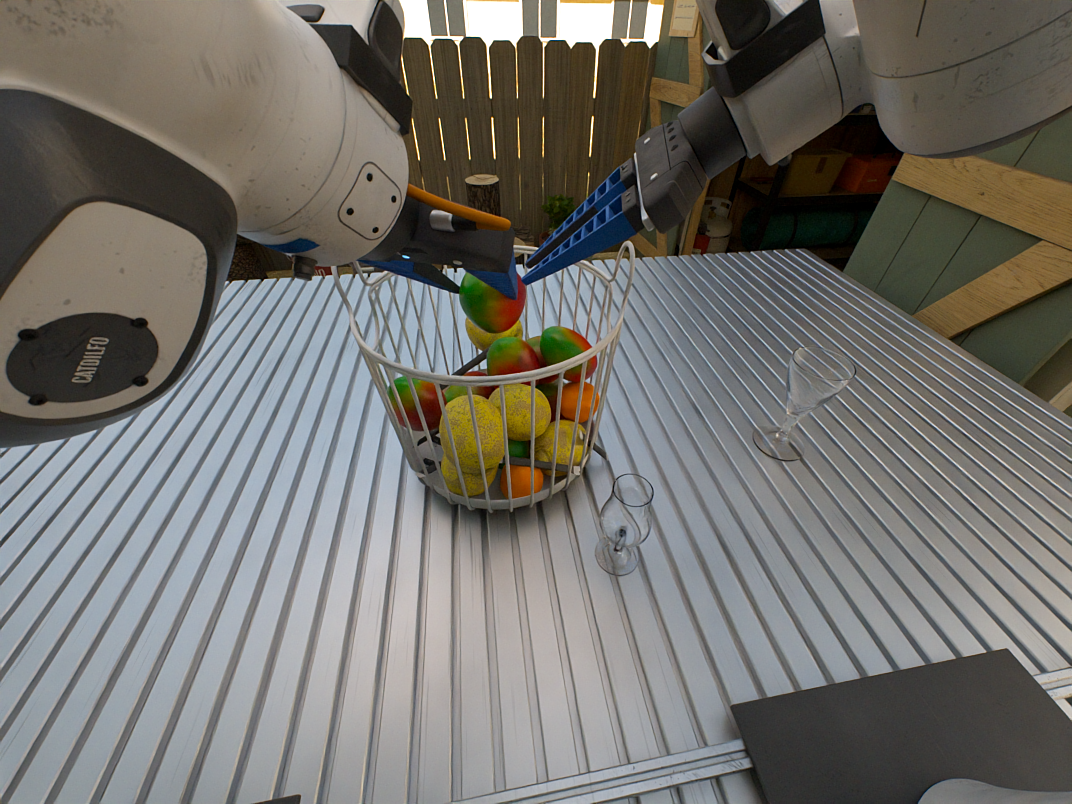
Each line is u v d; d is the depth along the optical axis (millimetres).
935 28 177
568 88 2357
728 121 290
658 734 386
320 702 391
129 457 617
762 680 409
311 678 406
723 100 289
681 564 497
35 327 107
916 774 338
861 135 2774
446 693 398
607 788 335
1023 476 602
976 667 396
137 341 129
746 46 247
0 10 86
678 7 2025
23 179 94
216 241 133
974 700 376
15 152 93
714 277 1076
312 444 647
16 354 108
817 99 262
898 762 344
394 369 375
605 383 473
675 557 503
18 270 98
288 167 152
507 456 437
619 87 2393
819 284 1061
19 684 399
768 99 265
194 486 571
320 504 553
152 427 664
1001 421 687
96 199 104
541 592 470
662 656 423
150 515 537
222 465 601
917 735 357
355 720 382
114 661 414
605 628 443
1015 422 690
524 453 563
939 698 377
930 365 800
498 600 463
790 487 582
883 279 1182
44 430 126
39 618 447
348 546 509
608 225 332
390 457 614
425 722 381
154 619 444
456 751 375
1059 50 171
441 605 458
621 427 666
